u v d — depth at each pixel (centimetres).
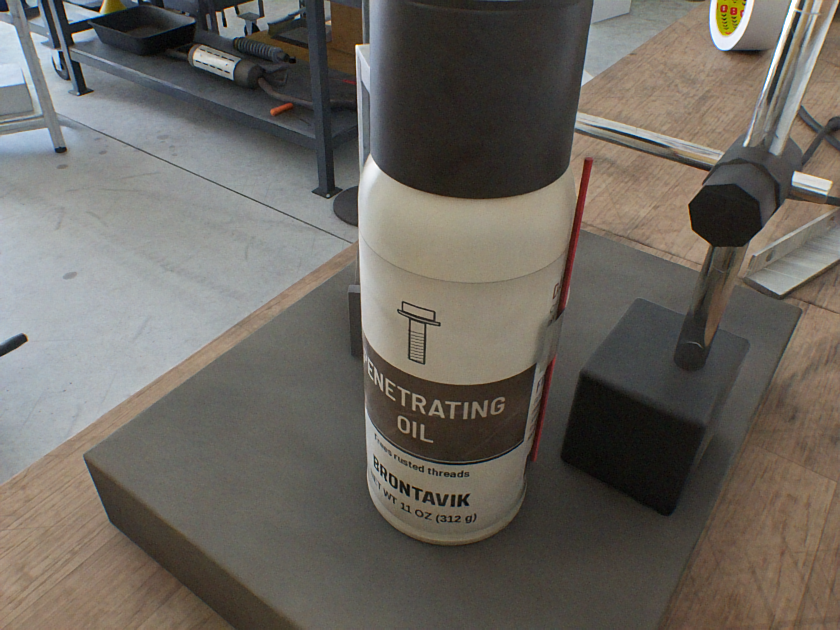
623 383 26.4
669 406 25.5
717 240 21.0
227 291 195.1
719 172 20.9
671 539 27.5
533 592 25.6
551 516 28.2
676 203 58.3
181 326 183.1
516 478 26.2
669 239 54.0
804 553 32.9
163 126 278.2
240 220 224.3
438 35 15.9
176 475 29.5
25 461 148.0
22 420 156.9
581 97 75.8
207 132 274.6
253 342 36.1
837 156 65.6
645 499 28.3
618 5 400.6
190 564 28.6
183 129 276.4
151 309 188.3
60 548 32.5
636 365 27.2
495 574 26.2
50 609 30.2
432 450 23.8
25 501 34.5
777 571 32.2
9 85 244.0
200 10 318.3
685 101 75.4
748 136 21.6
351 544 27.1
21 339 161.5
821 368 42.9
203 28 323.2
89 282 197.3
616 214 56.7
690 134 68.9
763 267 50.1
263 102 248.5
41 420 157.0
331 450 30.7
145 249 210.6
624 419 26.8
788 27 19.4
